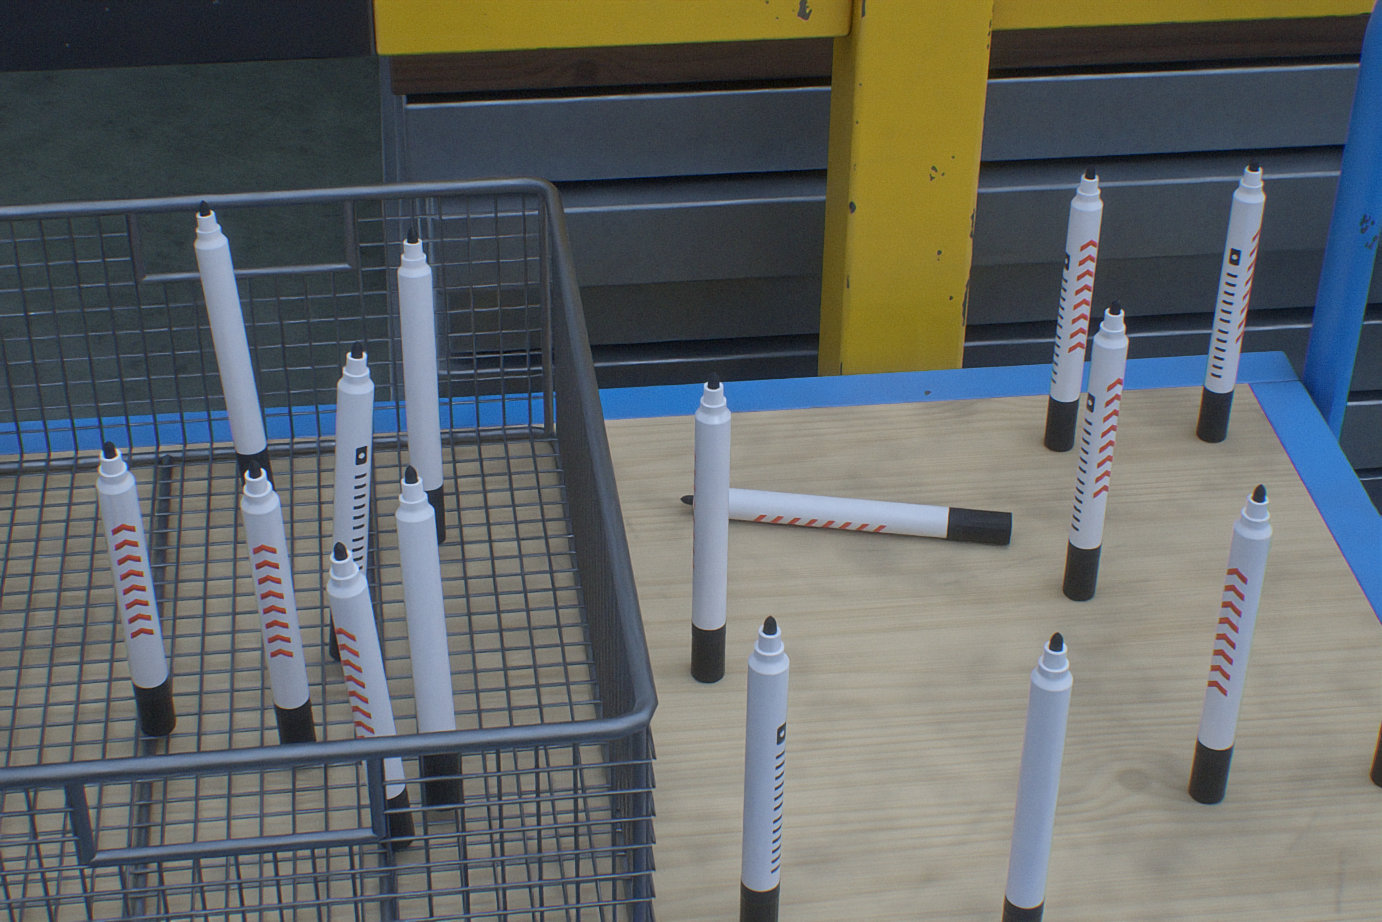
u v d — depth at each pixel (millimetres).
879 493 1211
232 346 1132
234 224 2665
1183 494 1213
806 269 1504
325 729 1050
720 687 1089
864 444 1246
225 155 2794
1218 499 1210
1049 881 992
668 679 1093
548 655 1106
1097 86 1481
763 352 1564
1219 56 1479
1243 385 1295
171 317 2507
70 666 1095
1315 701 1086
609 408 1270
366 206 2701
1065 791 1036
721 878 992
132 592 988
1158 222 1515
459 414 1264
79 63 1211
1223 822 1022
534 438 1247
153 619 1004
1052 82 1476
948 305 1336
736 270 1499
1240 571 961
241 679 1090
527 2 1221
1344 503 1209
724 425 1013
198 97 2912
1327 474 1229
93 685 1085
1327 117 1512
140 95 2915
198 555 1163
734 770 1045
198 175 2755
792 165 1487
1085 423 1090
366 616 911
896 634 1121
